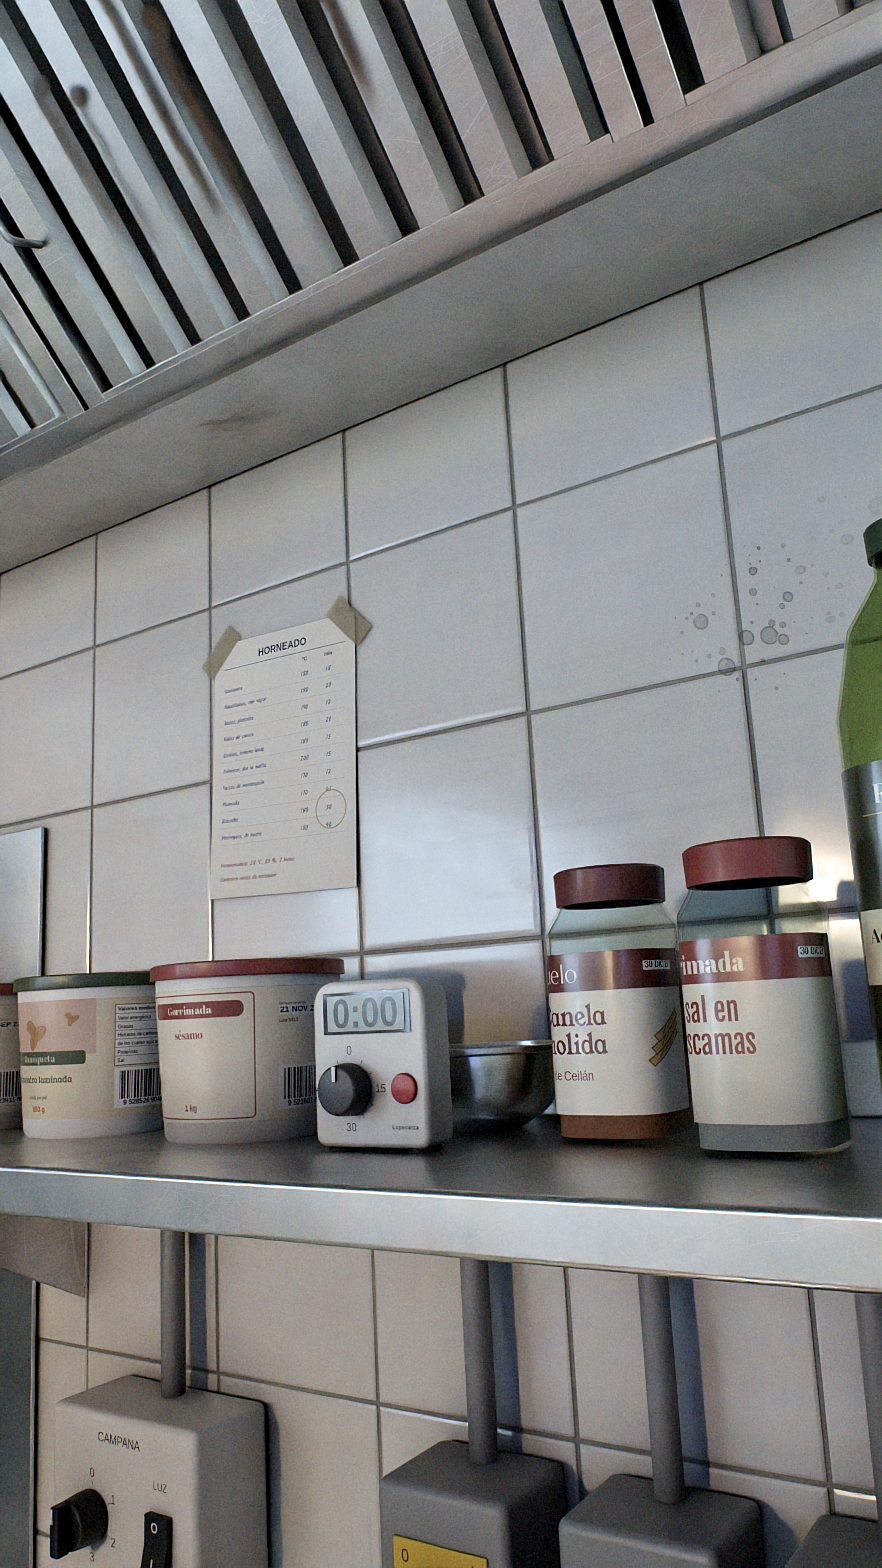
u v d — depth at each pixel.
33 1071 0.702
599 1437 0.646
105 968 0.942
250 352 0.804
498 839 0.741
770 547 0.664
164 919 0.910
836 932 0.611
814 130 0.588
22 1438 0.908
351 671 0.832
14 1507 0.902
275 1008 0.630
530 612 0.752
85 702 1.007
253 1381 0.794
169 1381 0.796
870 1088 0.575
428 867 0.770
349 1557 0.727
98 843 0.969
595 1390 0.651
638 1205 0.379
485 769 0.755
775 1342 0.598
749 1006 0.466
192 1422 0.743
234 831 0.876
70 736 1.012
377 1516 0.720
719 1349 0.614
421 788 0.783
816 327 0.666
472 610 0.779
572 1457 0.652
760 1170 0.427
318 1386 0.760
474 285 0.703
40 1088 0.697
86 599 1.028
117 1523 0.747
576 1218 0.391
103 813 0.971
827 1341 0.583
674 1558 0.539
